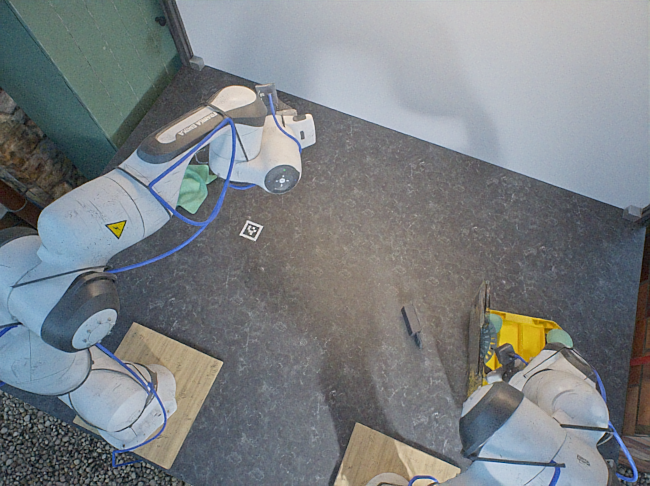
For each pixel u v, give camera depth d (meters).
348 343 1.229
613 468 0.531
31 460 1.880
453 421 1.151
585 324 1.268
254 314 1.256
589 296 1.304
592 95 1.117
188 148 0.648
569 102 1.162
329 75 1.434
